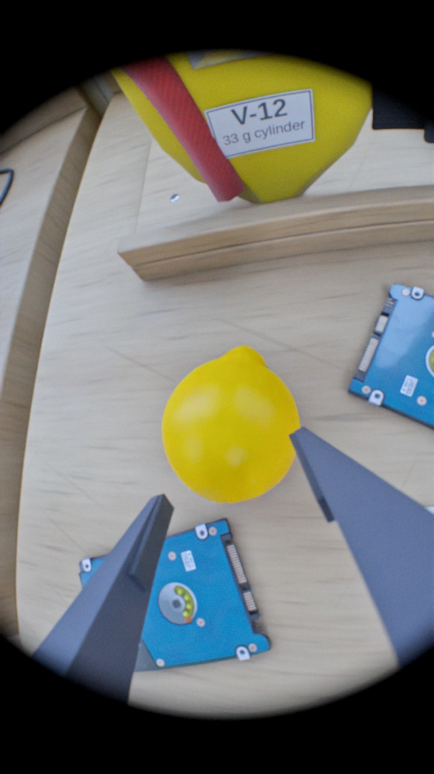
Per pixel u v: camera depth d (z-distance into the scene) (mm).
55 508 182
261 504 150
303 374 161
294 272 178
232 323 181
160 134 135
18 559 180
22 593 173
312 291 172
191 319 189
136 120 274
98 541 168
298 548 140
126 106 291
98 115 349
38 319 266
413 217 143
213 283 192
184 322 190
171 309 196
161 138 137
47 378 211
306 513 143
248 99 115
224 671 132
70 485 183
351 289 166
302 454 74
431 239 157
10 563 213
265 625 134
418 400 136
